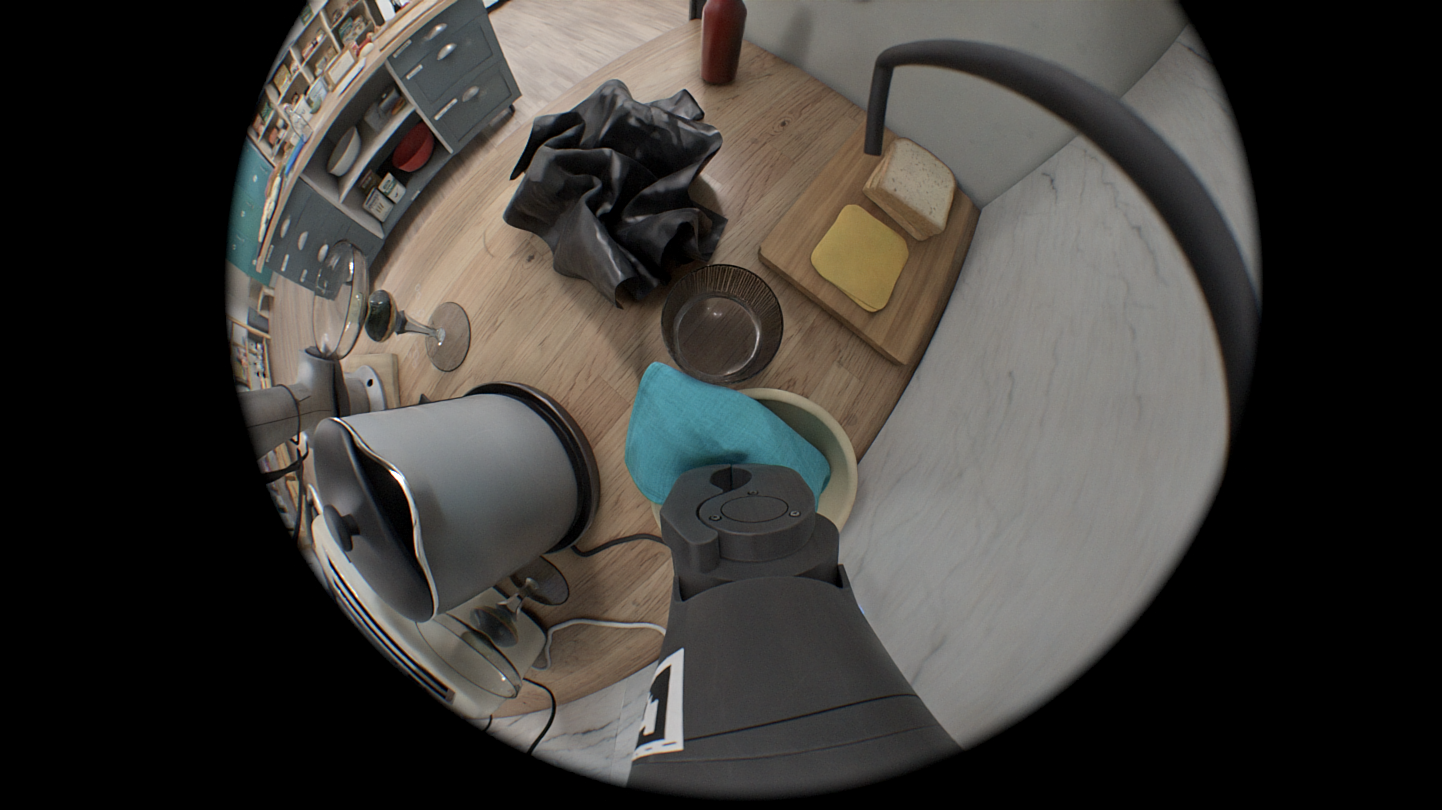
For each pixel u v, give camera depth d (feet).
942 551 0.395
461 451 0.389
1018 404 0.505
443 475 0.303
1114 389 0.271
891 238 1.111
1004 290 0.819
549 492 0.573
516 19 5.589
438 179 3.972
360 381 0.596
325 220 1.644
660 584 0.726
